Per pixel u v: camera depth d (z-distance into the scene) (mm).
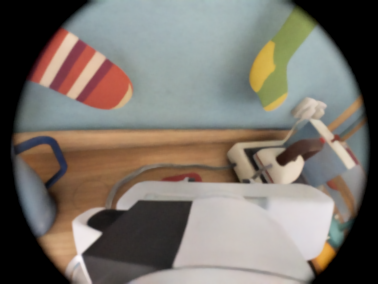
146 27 218
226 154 530
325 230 103
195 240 51
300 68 399
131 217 70
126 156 390
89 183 319
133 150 408
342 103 701
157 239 54
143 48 243
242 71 350
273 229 61
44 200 205
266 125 613
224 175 471
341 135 1235
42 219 204
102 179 334
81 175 321
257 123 575
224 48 289
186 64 293
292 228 105
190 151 479
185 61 287
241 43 290
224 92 388
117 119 346
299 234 105
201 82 340
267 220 67
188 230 58
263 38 293
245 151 447
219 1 215
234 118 498
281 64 274
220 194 120
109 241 53
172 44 253
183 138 453
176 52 267
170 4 201
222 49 289
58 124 298
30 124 268
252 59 330
